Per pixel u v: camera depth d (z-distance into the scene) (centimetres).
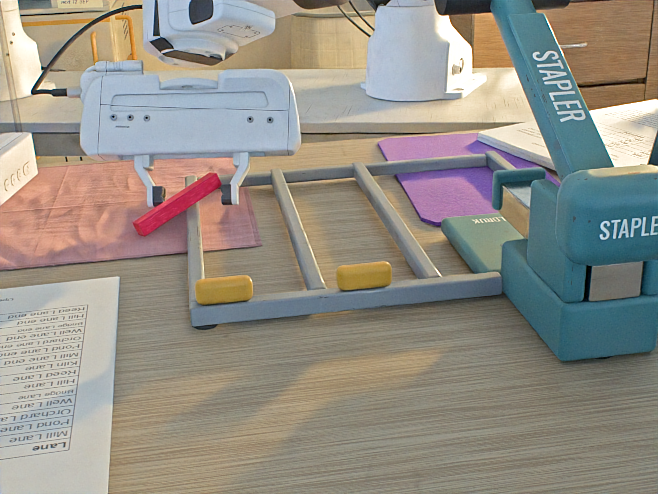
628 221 49.7
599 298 53.1
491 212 79.6
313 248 74.3
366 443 48.0
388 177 91.6
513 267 61.1
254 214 82.2
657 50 235.3
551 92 58.3
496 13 65.0
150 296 66.5
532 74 59.4
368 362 56.2
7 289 67.9
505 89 139.4
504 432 48.5
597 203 49.2
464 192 85.0
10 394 53.5
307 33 247.9
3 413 51.5
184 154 81.7
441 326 60.4
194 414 51.3
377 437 48.5
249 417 50.8
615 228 49.7
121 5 235.9
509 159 94.6
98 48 203.2
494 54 228.4
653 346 55.1
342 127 123.9
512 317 61.3
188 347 58.8
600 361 55.3
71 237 78.2
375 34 136.1
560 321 53.7
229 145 78.9
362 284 61.7
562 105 57.7
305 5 84.3
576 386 52.6
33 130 130.4
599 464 45.6
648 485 43.9
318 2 83.2
